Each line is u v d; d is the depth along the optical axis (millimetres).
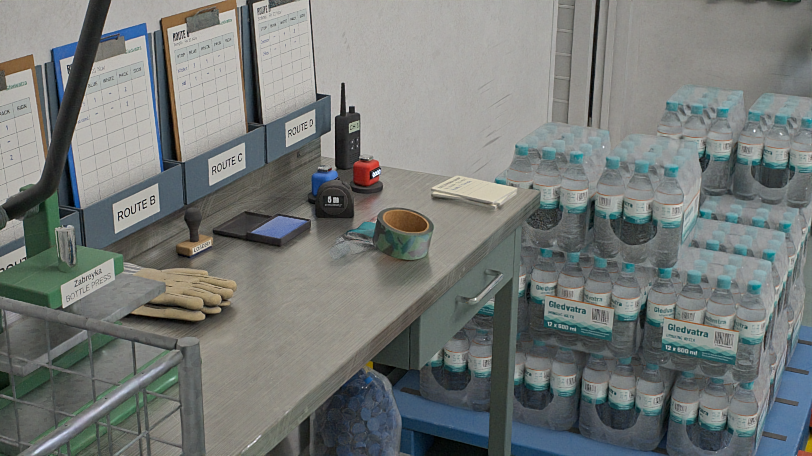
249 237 2133
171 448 1478
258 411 1566
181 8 2090
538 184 2728
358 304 1886
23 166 1766
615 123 5036
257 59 2314
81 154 1879
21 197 1487
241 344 1749
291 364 1692
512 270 2427
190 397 1113
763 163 3065
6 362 1402
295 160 2515
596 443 2866
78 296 1483
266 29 2331
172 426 1527
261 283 1959
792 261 2979
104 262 1526
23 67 1748
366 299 1905
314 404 1633
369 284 1961
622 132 5062
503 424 2561
